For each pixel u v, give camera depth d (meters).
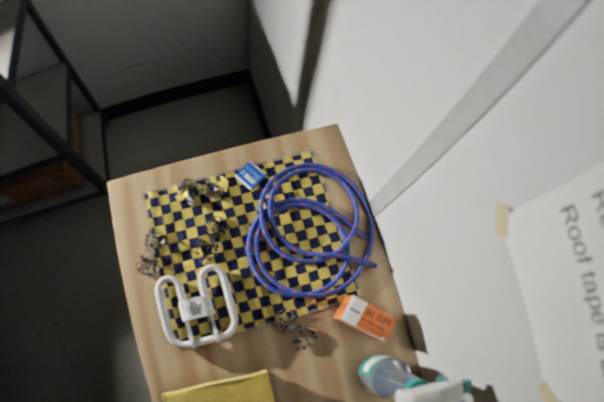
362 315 0.571
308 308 0.635
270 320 0.628
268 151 0.730
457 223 0.410
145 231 0.678
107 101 1.644
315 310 0.633
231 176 0.712
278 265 0.658
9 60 0.801
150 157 1.707
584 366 0.212
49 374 1.375
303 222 0.685
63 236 1.582
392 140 0.532
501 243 0.330
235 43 1.539
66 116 1.194
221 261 0.660
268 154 0.728
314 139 0.739
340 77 0.663
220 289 0.644
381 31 0.460
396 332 0.620
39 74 1.261
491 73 0.281
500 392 0.351
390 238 0.632
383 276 0.653
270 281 0.643
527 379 0.299
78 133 1.588
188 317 0.606
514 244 0.304
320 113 0.849
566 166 0.222
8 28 0.842
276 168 0.718
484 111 0.308
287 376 0.598
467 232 0.392
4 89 0.760
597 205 0.193
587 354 0.209
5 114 1.204
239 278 0.651
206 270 0.638
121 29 1.254
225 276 0.635
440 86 0.372
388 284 0.648
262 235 0.677
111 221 1.608
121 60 1.417
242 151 0.730
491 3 0.248
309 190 0.704
